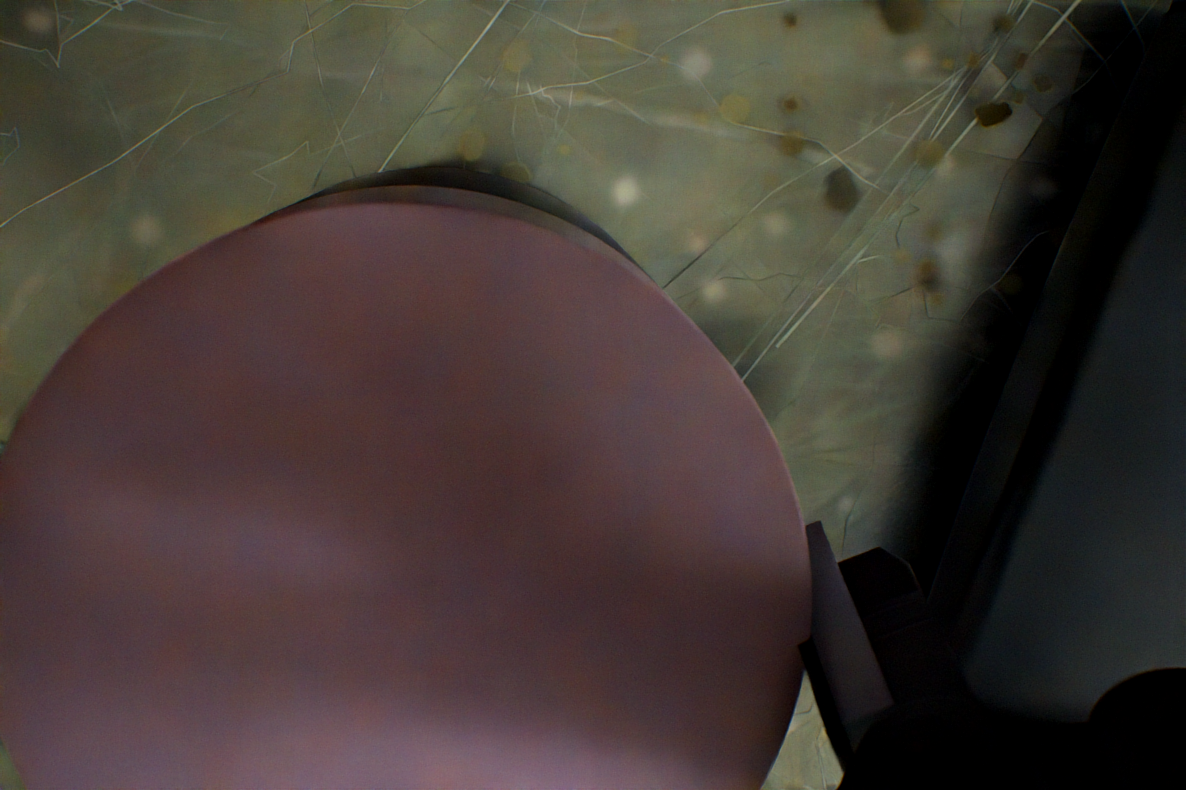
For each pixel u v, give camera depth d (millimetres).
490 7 206
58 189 208
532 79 209
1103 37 212
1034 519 201
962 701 119
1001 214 217
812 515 225
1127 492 201
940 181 215
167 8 204
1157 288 195
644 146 212
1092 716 112
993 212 217
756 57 210
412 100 208
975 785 110
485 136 210
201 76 206
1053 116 214
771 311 218
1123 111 202
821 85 211
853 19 210
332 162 209
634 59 209
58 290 211
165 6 203
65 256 210
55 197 208
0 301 210
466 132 209
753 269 216
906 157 214
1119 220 195
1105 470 200
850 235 216
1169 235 194
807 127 212
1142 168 193
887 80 212
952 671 131
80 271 210
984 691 204
